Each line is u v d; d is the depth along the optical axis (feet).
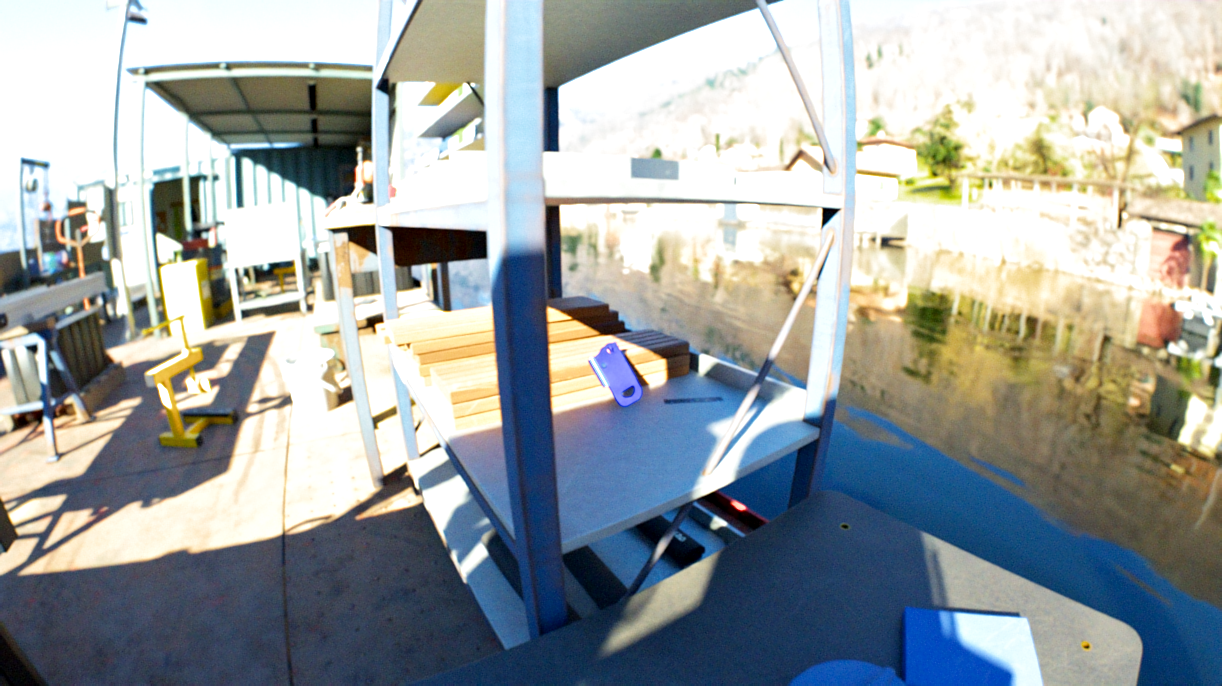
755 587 1.735
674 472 2.052
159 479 4.113
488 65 1.186
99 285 6.512
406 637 2.768
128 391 6.626
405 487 4.668
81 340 5.736
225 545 3.338
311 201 25.553
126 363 8.299
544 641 1.496
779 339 2.100
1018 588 1.417
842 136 2.009
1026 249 55.776
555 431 2.455
